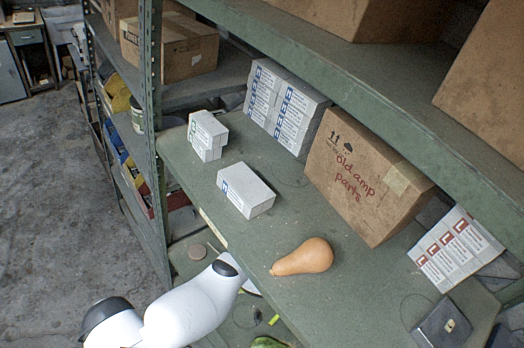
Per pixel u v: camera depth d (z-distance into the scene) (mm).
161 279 1731
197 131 685
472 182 182
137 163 997
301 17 320
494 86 184
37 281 1600
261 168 731
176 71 758
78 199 2119
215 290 537
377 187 564
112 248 1925
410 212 548
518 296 550
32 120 2596
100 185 2265
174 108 1263
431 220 704
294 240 604
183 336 440
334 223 658
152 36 552
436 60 358
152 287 1813
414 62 313
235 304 1070
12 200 1936
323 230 638
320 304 517
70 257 1786
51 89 3023
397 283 579
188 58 759
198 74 831
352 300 534
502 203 168
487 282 610
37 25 2380
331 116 605
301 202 681
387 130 223
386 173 535
